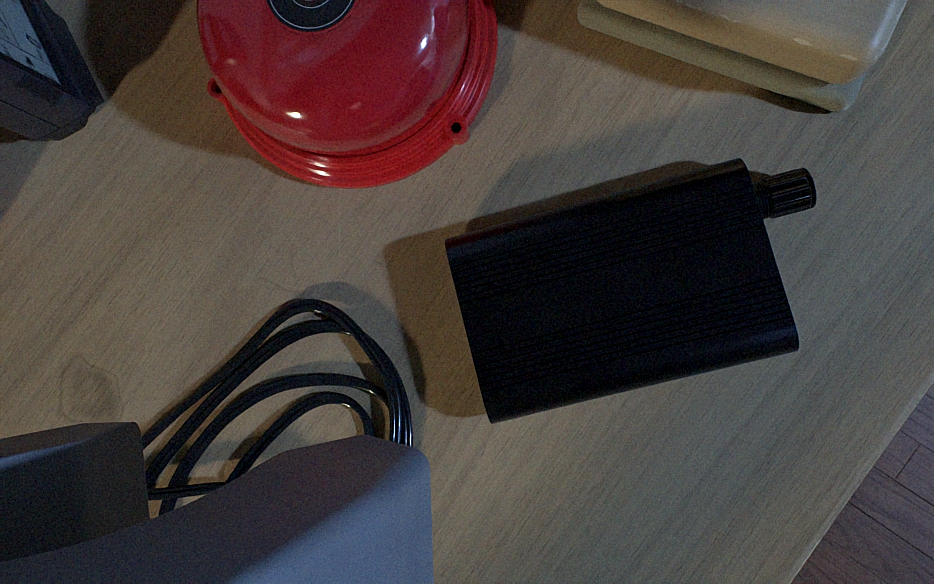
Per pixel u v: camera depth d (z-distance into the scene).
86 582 0.099
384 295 0.311
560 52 0.311
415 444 0.304
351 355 0.311
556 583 0.293
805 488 0.285
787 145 0.297
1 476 0.143
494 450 0.300
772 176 0.285
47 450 0.151
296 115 0.274
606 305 0.281
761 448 0.288
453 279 0.289
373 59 0.266
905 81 0.294
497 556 0.296
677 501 0.290
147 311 0.323
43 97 0.295
